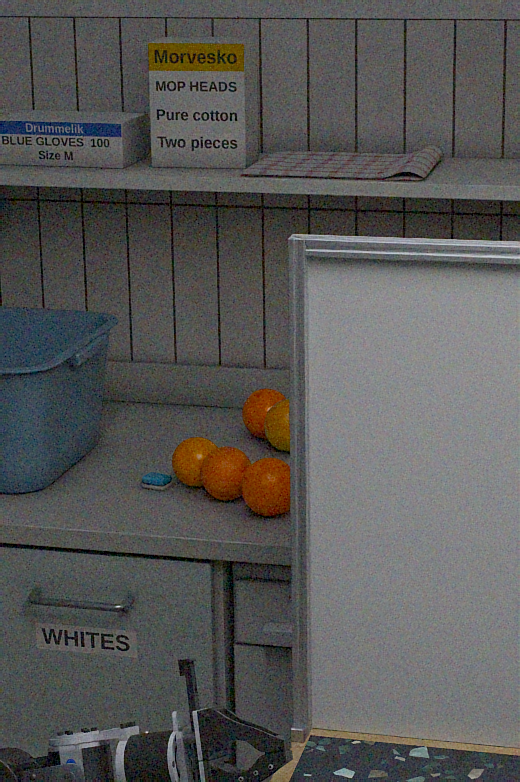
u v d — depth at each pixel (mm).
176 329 3071
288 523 2541
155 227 3030
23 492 2672
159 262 3045
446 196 2651
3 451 2643
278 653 2563
